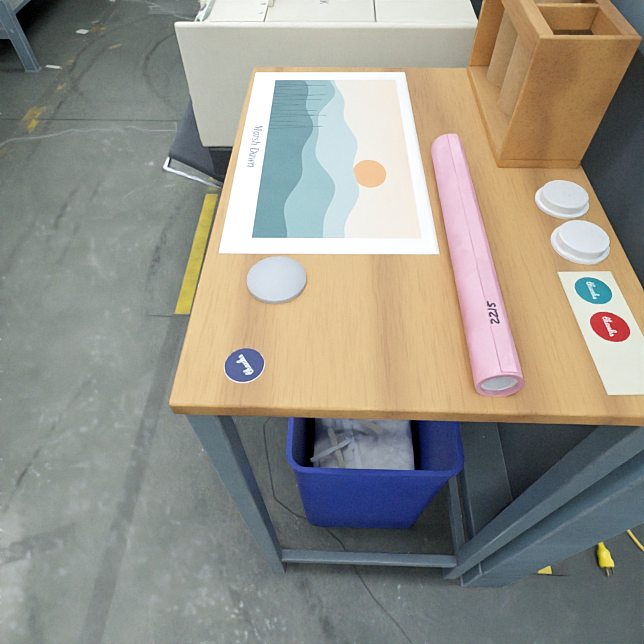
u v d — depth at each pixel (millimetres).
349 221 524
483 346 383
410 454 1079
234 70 832
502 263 483
